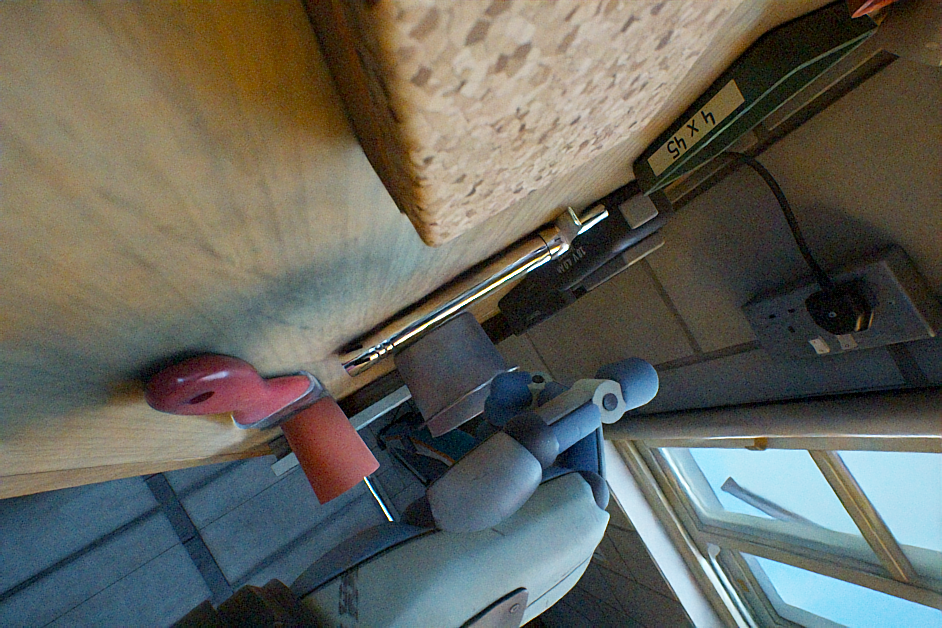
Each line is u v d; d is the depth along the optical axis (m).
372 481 2.704
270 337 0.172
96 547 2.781
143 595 2.806
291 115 0.072
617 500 1.100
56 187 0.061
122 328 0.103
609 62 0.056
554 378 1.056
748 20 0.154
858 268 0.395
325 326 0.204
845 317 0.397
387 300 0.227
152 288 0.095
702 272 0.570
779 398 0.573
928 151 0.354
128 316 0.100
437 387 0.438
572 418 0.125
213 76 0.058
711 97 0.201
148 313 0.103
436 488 0.111
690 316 0.622
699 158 0.285
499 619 0.102
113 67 0.051
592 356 0.873
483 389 0.437
